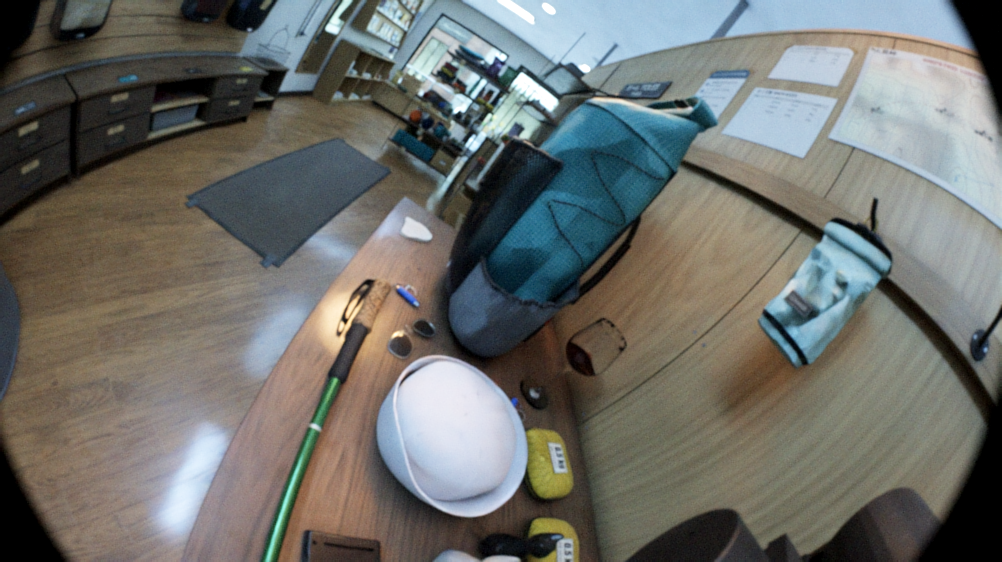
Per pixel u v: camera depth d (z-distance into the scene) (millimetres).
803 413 220
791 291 251
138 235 685
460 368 381
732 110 625
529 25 3562
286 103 2502
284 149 1914
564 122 556
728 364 377
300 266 1313
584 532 349
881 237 180
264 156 1686
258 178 1498
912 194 128
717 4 942
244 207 1275
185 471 391
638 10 1592
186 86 1107
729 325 413
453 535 263
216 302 858
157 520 206
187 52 996
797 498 152
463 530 275
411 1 3387
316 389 318
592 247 501
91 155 470
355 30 2906
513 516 327
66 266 310
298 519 181
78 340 280
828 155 315
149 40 613
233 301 922
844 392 176
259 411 244
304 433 264
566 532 297
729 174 541
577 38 2955
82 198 445
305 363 334
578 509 388
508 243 528
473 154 3226
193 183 1085
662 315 565
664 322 550
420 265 682
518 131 2695
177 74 834
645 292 644
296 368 319
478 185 2314
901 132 140
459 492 275
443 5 4160
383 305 514
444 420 296
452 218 2111
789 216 378
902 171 148
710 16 1081
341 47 2834
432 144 3474
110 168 636
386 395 381
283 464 219
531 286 544
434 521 268
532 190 502
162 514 233
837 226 230
